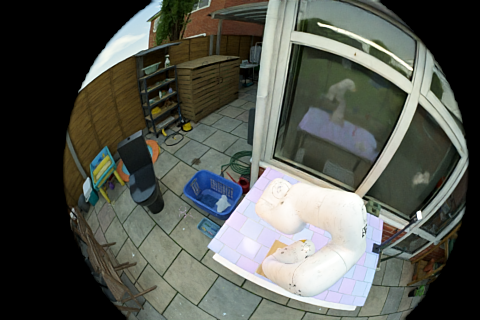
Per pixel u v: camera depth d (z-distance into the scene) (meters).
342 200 0.231
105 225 1.106
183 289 1.001
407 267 1.119
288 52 0.730
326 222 0.243
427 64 0.233
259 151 1.220
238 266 0.600
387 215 1.079
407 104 0.534
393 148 0.757
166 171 1.954
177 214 1.566
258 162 1.306
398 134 0.683
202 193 1.803
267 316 0.941
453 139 0.328
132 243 1.146
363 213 0.219
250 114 2.125
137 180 1.282
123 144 1.100
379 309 0.781
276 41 0.688
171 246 1.296
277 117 1.069
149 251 1.170
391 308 0.701
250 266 0.605
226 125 2.829
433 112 0.406
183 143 2.387
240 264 0.606
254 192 0.882
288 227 0.313
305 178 1.302
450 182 0.465
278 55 0.762
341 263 0.209
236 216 0.771
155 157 2.068
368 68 0.570
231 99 3.470
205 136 2.554
